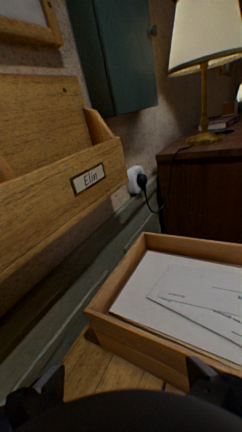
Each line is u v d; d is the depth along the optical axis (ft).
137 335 0.999
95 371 1.238
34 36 1.034
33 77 1.072
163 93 2.715
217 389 0.238
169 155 2.310
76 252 1.456
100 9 1.185
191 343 1.028
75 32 1.297
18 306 1.102
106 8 1.230
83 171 1.115
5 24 0.914
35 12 1.061
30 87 1.061
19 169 1.044
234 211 2.294
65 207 1.027
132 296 1.363
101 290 1.282
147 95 1.791
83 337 1.446
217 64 2.379
